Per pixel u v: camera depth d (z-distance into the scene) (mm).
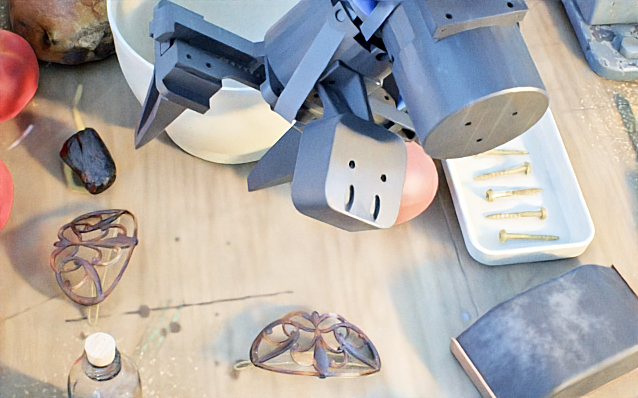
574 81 907
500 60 536
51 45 849
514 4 541
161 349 736
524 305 735
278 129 769
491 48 538
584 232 806
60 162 817
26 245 774
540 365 712
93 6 848
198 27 602
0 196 741
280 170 705
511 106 546
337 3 591
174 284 766
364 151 577
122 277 765
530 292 741
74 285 759
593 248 811
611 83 909
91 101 853
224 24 869
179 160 827
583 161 858
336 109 589
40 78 863
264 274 776
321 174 564
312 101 617
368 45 595
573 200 821
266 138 776
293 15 614
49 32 845
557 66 915
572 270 755
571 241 808
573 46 930
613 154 865
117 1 782
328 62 601
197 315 753
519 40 551
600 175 852
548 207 825
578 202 813
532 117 565
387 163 586
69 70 870
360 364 732
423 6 538
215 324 750
